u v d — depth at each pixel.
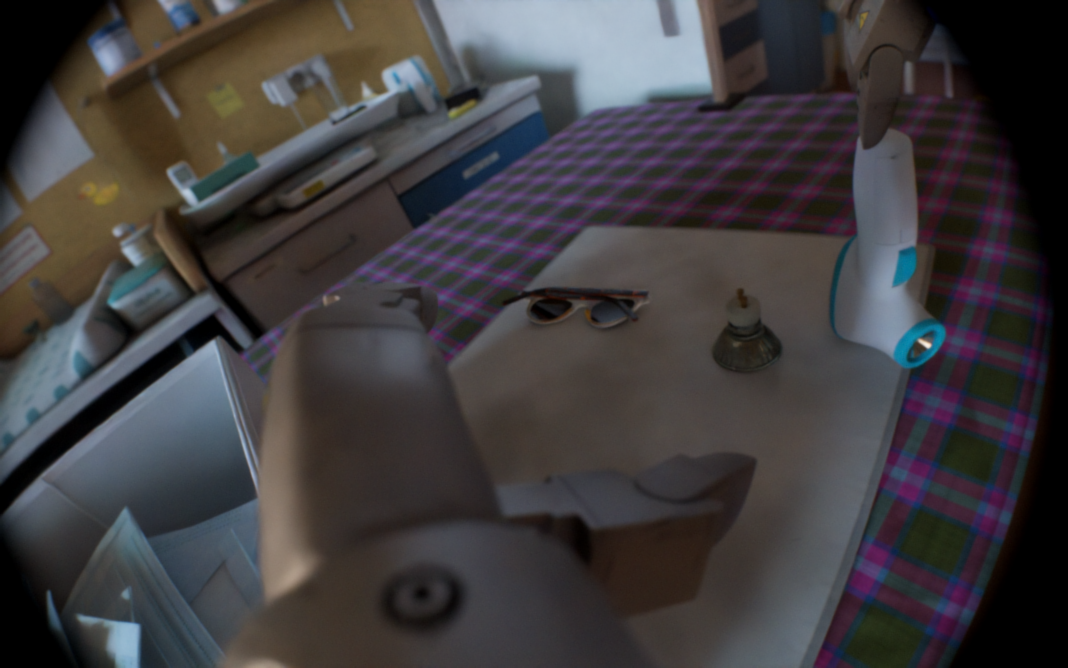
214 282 1.048
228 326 0.780
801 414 0.296
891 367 0.294
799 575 0.227
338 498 0.066
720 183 0.571
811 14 2.288
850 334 0.303
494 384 0.432
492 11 1.277
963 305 0.308
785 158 0.563
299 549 0.062
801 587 0.223
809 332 0.343
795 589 0.223
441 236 0.774
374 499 0.067
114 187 1.120
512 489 0.100
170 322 0.691
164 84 1.112
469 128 1.080
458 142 1.075
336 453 0.072
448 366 0.480
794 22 2.208
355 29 1.351
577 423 0.361
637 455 0.320
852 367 0.306
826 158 0.529
